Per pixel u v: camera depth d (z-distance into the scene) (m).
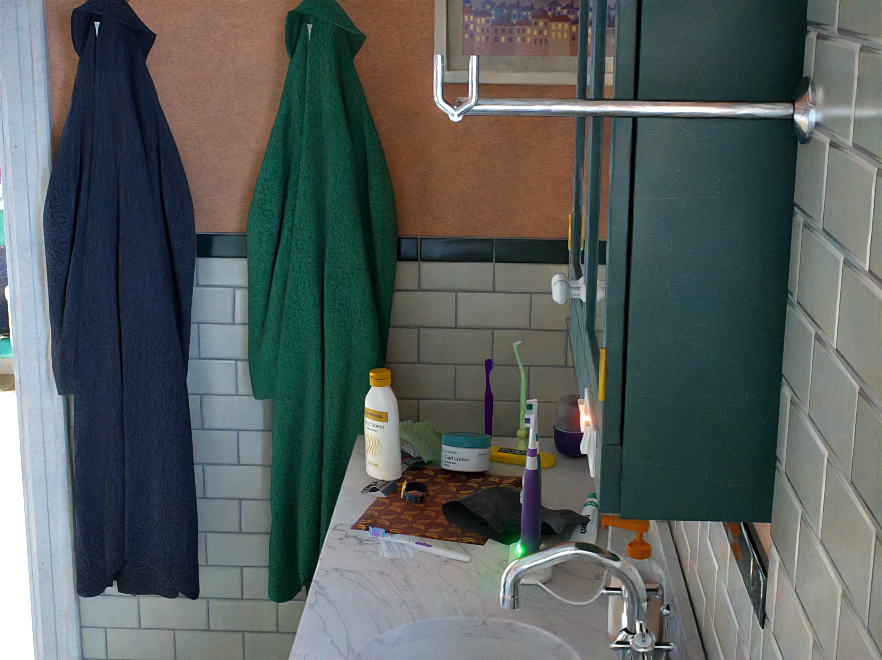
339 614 2.032
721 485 1.372
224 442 3.084
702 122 1.288
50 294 2.894
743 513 1.378
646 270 1.323
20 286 3.002
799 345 1.233
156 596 3.182
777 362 1.339
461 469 2.538
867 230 1.012
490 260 2.957
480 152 2.915
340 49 2.750
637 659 1.717
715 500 1.376
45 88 2.893
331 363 2.859
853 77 1.058
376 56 2.877
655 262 1.321
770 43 1.268
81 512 2.965
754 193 1.301
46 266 2.882
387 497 2.459
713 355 1.340
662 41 1.271
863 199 1.024
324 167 2.793
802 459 1.210
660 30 1.269
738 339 1.336
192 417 3.073
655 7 1.264
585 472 2.591
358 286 2.816
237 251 2.975
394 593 2.100
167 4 2.869
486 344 3.005
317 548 2.974
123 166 2.781
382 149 2.806
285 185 2.828
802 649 1.196
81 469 2.940
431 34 2.861
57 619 3.194
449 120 2.902
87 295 2.845
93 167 2.782
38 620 3.201
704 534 1.771
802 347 1.221
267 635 3.192
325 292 2.825
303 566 2.976
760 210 1.305
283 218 2.813
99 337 2.874
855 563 1.028
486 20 2.838
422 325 3.001
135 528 2.978
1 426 5.500
